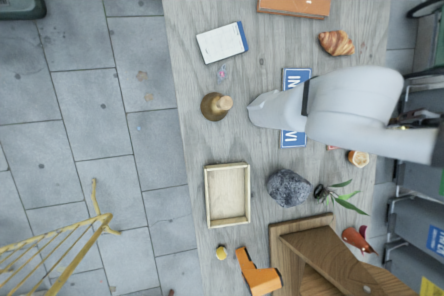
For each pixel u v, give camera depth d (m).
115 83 1.120
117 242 1.321
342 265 0.456
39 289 1.296
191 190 0.531
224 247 0.587
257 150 0.540
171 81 1.170
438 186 1.293
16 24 0.988
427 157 0.165
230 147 0.525
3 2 0.946
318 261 0.475
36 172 1.146
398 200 1.518
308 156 0.572
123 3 1.048
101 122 1.150
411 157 0.177
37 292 1.279
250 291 0.457
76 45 1.050
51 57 1.042
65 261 1.287
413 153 0.170
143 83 1.146
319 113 0.232
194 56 0.463
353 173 0.613
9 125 1.073
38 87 1.060
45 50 1.031
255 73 0.496
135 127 1.188
